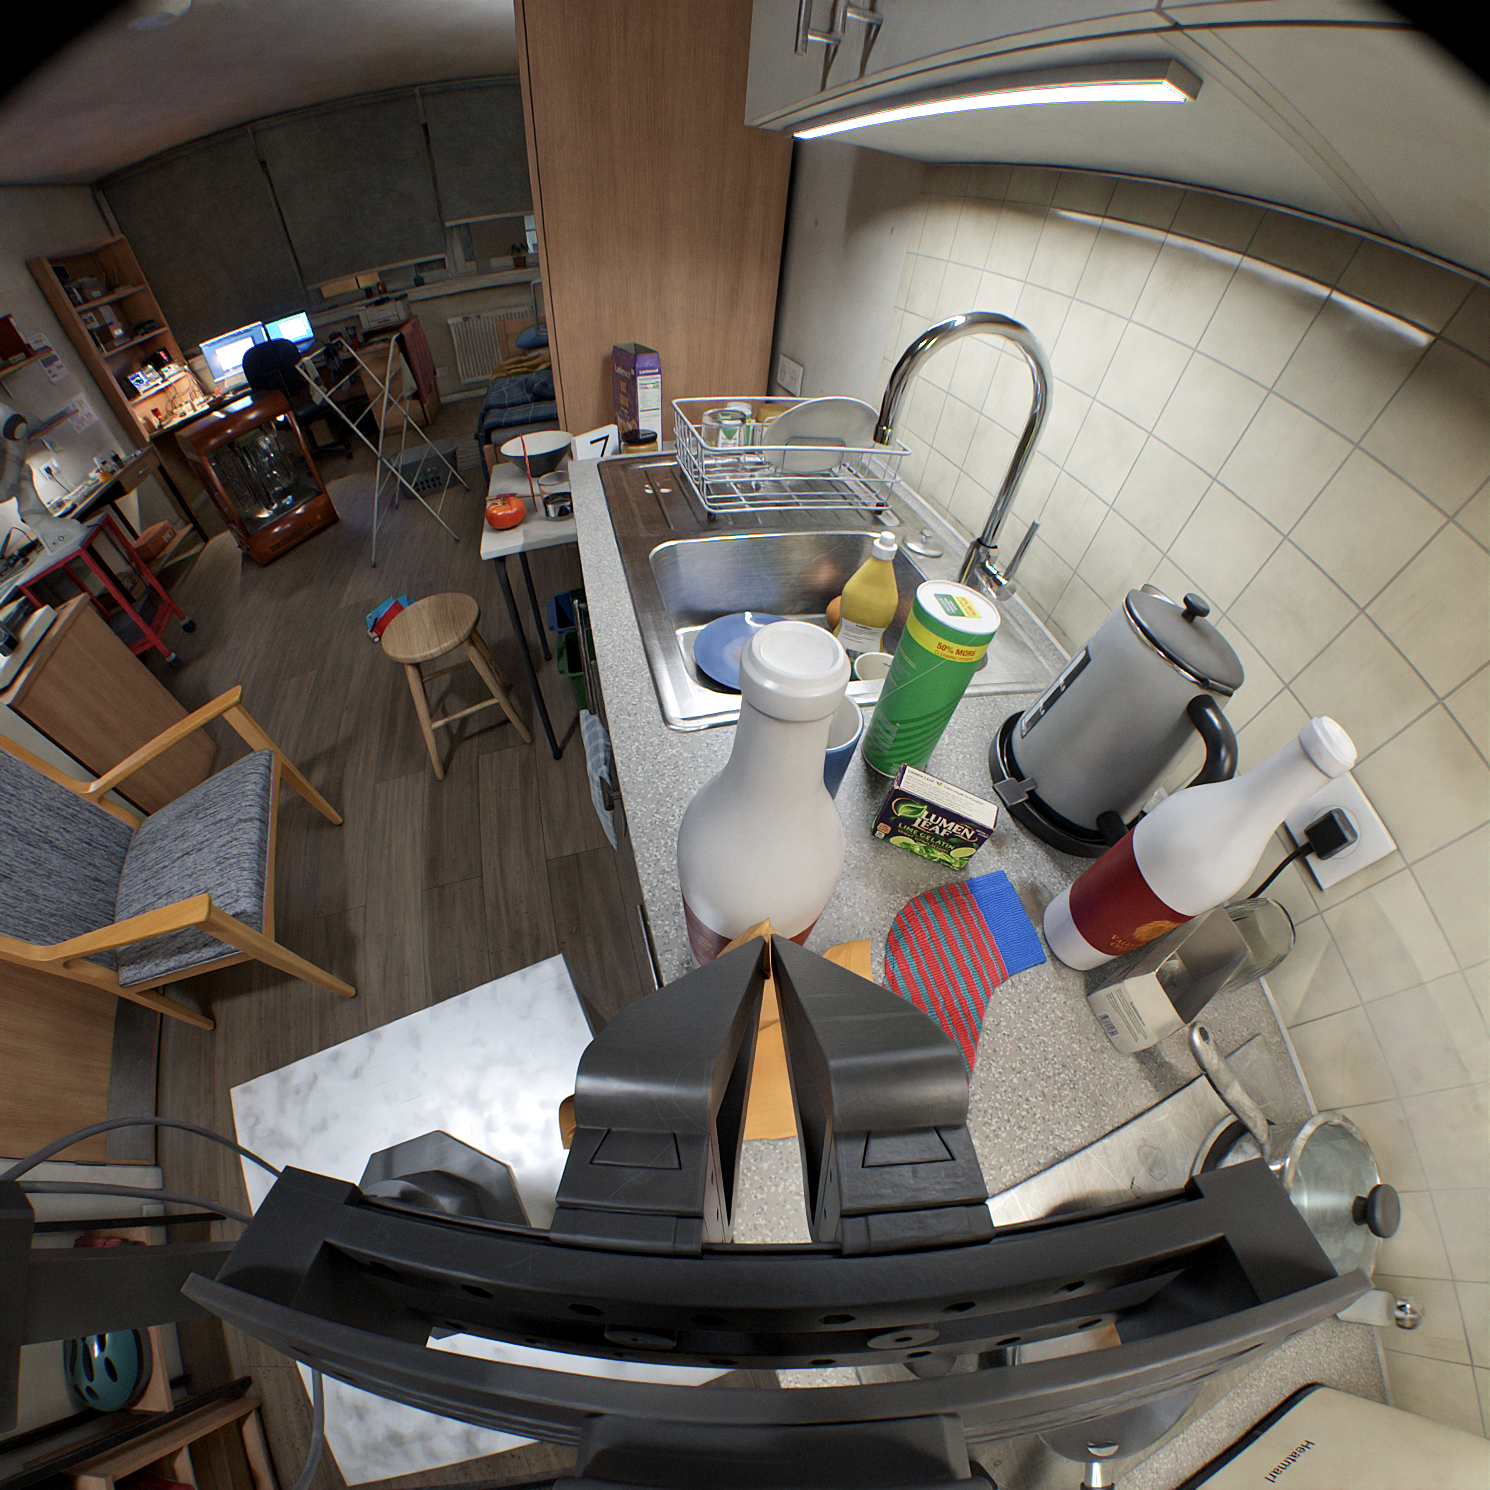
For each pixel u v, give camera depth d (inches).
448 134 57.36
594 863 56.81
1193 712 12.25
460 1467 29.84
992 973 16.27
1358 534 9.23
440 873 54.80
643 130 19.78
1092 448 17.54
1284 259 6.61
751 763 7.29
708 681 28.89
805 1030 3.52
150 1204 33.41
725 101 18.54
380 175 60.40
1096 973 16.75
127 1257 5.56
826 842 8.98
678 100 18.02
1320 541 10.50
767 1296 1.99
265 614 74.58
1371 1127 12.19
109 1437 14.75
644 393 36.54
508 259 97.29
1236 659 12.22
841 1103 2.68
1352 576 9.96
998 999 16.10
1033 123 7.39
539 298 109.70
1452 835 9.04
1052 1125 14.45
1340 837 12.21
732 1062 3.47
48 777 26.27
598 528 26.03
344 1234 2.07
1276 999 16.50
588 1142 2.67
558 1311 2.13
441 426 118.25
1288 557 11.80
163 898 32.67
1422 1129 10.22
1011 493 19.77
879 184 19.28
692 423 47.47
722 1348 2.47
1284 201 5.34
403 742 62.21
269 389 78.18
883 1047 2.89
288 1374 30.61
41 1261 4.01
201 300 65.54
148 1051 39.73
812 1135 3.94
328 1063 19.22
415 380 58.70
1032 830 18.83
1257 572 13.16
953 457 26.38
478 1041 20.53
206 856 34.80
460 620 48.04
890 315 25.41
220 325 74.27
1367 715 11.00
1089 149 7.87
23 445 27.40
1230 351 9.96
